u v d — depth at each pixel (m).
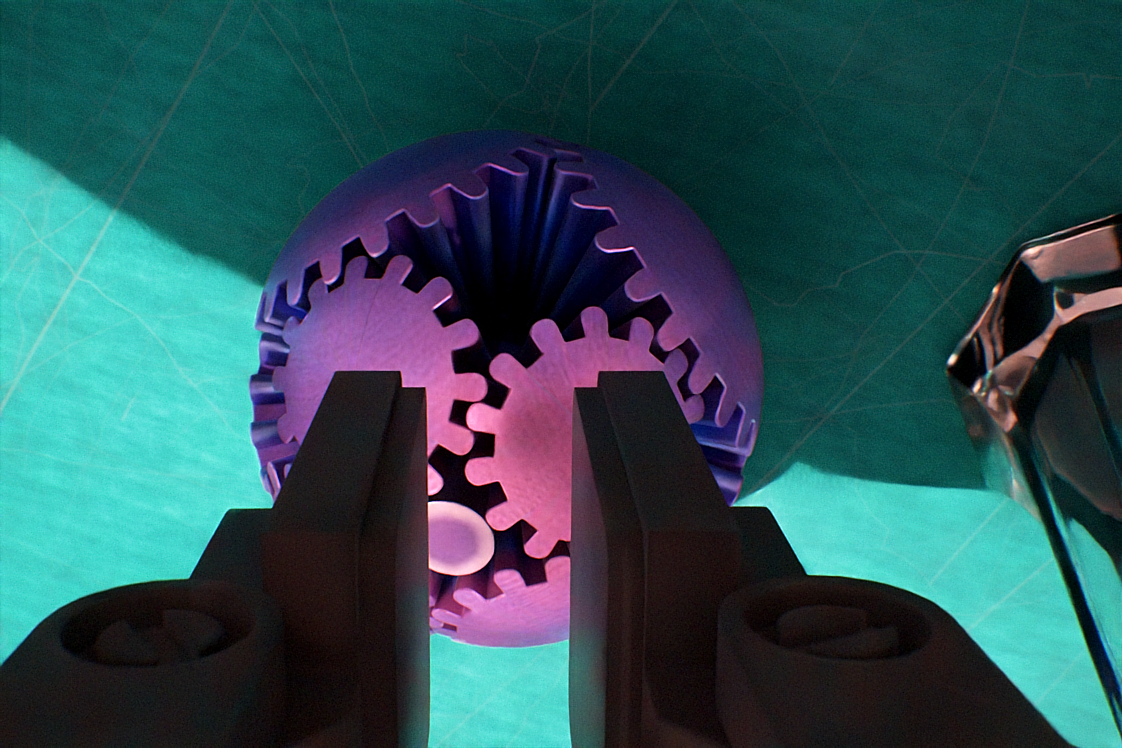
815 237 0.177
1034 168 0.167
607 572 0.078
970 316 0.179
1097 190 0.168
